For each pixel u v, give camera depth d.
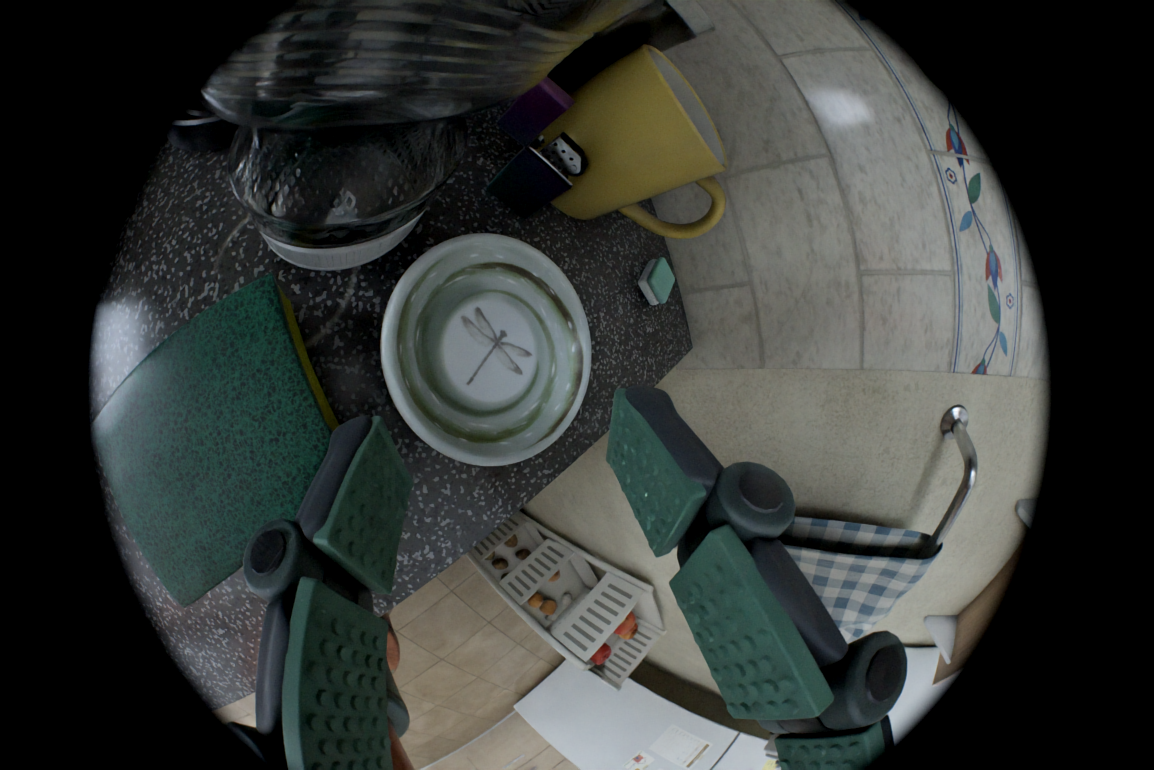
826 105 0.072
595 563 0.729
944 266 0.064
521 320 0.127
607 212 0.151
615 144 0.093
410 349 0.090
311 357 0.074
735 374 0.266
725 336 0.255
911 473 0.137
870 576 0.133
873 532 0.149
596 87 0.077
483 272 0.110
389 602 0.089
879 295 0.127
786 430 0.246
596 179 0.116
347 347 0.084
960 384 0.078
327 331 0.078
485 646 1.032
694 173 0.100
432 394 0.099
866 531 0.156
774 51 0.063
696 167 0.095
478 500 0.123
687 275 0.252
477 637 1.008
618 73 0.067
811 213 0.141
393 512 0.053
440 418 0.099
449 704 0.827
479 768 0.595
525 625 1.207
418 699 0.722
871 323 0.142
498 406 0.120
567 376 0.138
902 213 0.078
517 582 0.733
